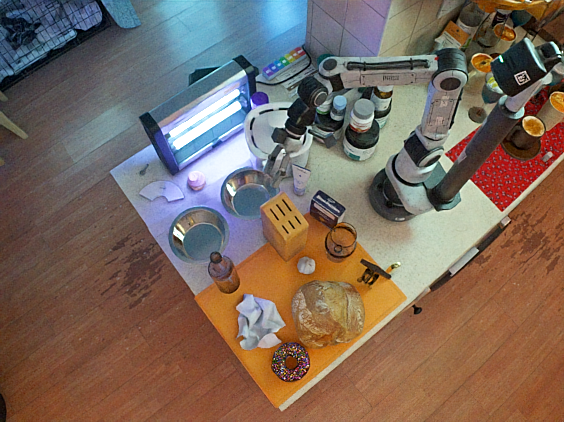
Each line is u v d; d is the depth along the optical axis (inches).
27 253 87.52
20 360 79.38
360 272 48.71
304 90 32.24
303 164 51.67
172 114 48.78
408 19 49.91
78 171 94.50
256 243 50.16
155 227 51.04
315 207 48.22
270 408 76.23
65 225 89.75
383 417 75.29
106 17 111.96
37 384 77.75
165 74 104.00
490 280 84.23
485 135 32.53
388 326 81.34
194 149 58.75
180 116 49.24
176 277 85.40
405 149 41.93
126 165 58.56
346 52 57.25
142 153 59.21
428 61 30.33
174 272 85.78
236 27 109.40
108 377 78.35
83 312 82.91
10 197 92.40
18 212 91.02
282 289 48.12
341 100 48.74
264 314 45.58
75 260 86.87
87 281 85.23
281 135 34.09
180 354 79.91
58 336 81.16
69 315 82.69
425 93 57.74
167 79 103.45
